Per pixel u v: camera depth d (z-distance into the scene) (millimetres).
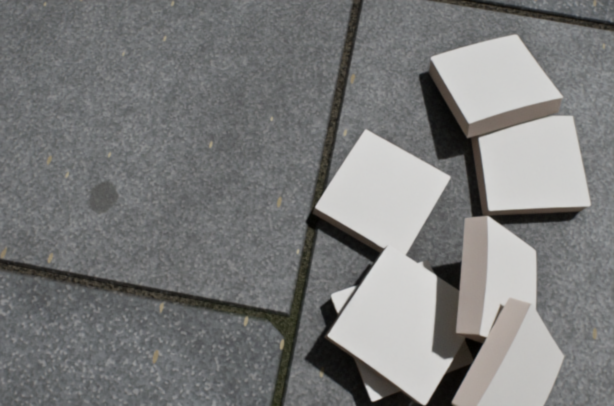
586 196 399
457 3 471
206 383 369
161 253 396
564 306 389
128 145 422
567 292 392
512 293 352
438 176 402
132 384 368
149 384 368
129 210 406
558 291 393
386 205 393
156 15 460
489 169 404
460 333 326
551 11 467
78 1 462
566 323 386
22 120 427
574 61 453
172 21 458
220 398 366
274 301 387
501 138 411
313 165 420
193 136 426
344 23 461
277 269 394
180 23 458
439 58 433
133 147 422
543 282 394
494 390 311
